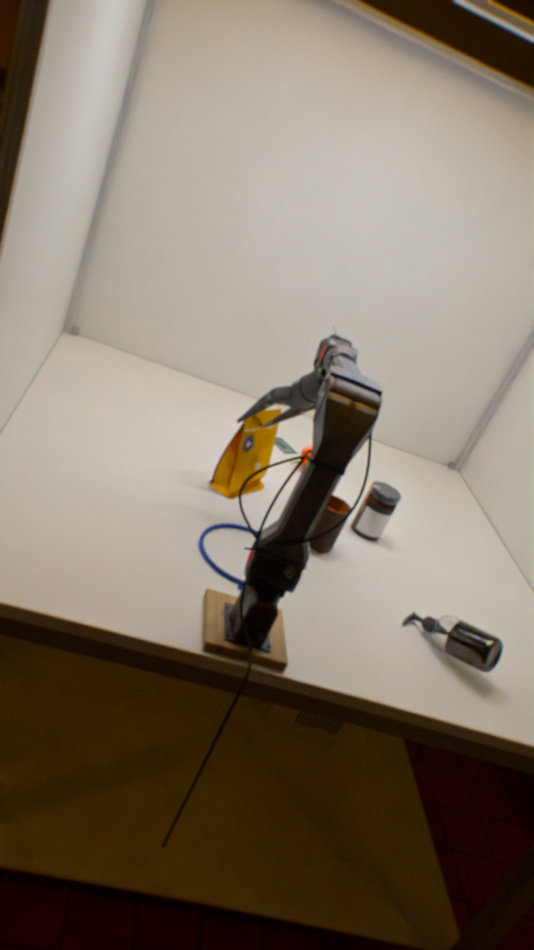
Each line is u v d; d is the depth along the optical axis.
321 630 1.338
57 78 0.995
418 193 1.985
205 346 2.149
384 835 1.852
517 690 1.422
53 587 1.160
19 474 1.393
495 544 1.985
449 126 1.915
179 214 1.976
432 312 2.139
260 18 1.785
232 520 1.552
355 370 1.162
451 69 1.856
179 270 2.044
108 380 1.922
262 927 1.791
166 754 1.799
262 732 1.982
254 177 1.943
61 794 1.606
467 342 2.188
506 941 2.033
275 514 1.649
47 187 1.159
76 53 1.074
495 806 2.450
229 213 1.981
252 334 2.140
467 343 2.190
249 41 1.804
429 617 1.452
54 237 1.389
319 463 1.058
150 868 1.543
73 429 1.623
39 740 1.698
